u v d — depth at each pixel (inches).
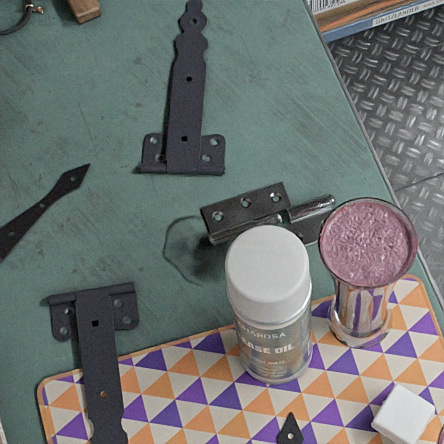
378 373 41.18
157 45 46.42
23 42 46.60
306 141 44.73
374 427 40.28
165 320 42.20
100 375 41.18
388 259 35.43
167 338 41.95
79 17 46.25
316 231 43.21
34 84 45.88
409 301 42.14
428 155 84.74
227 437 40.45
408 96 86.54
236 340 41.73
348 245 35.62
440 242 82.23
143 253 43.17
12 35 46.73
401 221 35.80
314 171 44.26
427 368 41.21
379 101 86.44
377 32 88.61
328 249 35.59
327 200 43.20
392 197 43.86
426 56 87.76
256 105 45.34
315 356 41.45
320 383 41.09
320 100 45.37
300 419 40.63
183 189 44.09
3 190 44.23
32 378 41.51
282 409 40.77
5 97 45.70
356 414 40.66
